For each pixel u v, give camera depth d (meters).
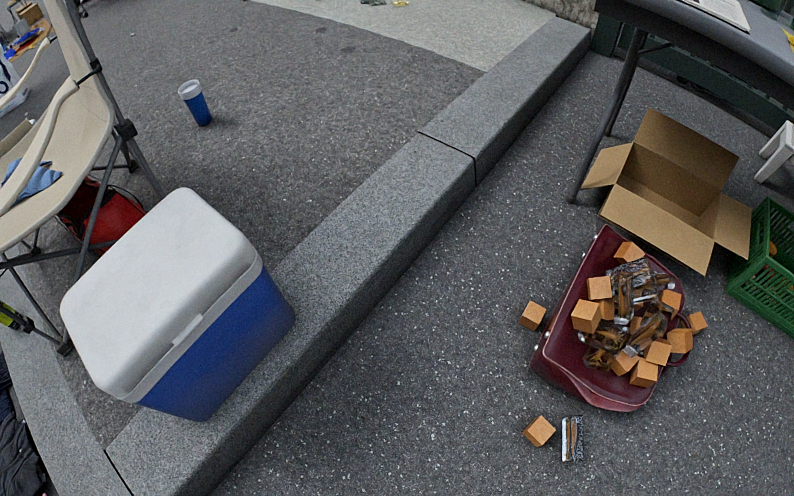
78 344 0.505
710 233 0.955
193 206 0.658
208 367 0.668
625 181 1.240
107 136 0.685
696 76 1.504
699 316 0.892
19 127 0.843
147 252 0.604
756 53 0.490
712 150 0.991
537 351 0.827
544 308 0.949
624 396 0.762
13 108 1.837
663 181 1.157
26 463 0.701
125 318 0.532
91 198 1.044
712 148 0.989
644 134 1.114
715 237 0.914
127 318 0.532
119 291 0.561
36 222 0.629
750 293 0.908
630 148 1.129
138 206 0.975
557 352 0.783
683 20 0.559
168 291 0.558
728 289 0.959
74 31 0.508
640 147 1.138
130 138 0.731
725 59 0.573
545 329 0.902
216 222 0.633
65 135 0.835
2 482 0.633
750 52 0.498
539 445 0.776
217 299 0.602
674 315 0.808
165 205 0.664
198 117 1.315
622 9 0.661
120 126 0.709
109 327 0.523
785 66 0.457
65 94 0.518
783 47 0.480
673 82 1.634
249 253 0.627
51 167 0.815
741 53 0.517
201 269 0.579
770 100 1.290
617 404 0.761
